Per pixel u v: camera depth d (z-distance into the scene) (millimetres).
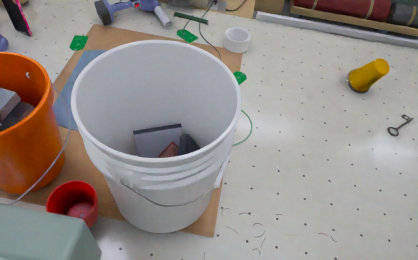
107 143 752
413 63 1328
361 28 2912
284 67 1230
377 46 1375
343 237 837
